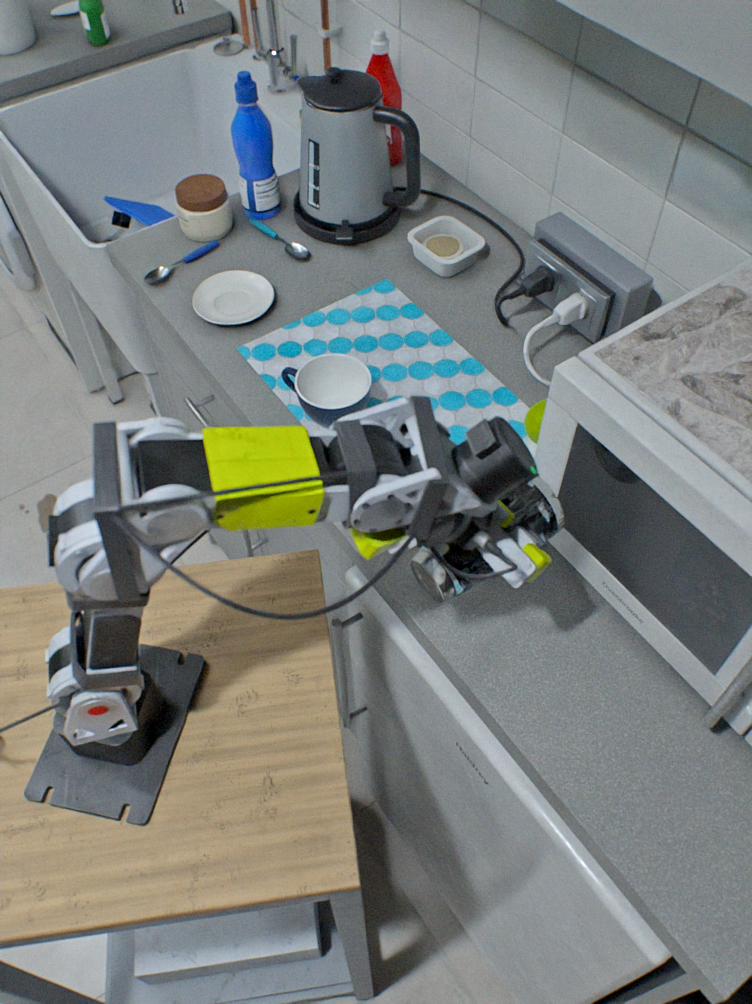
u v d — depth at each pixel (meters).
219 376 1.203
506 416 1.150
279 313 1.282
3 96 1.736
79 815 0.812
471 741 0.952
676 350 0.839
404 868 1.649
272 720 0.867
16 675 0.900
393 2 1.415
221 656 0.911
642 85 1.075
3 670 0.904
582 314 1.183
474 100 1.363
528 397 1.172
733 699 0.773
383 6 1.442
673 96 1.045
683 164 1.082
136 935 1.356
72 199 1.933
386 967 1.545
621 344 0.845
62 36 1.834
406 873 1.643
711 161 1.044
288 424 1.147
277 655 0.911
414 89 1.482
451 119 1.436
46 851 0.792
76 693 0.731
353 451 0.608
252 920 1.368
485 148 1.401
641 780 0.854
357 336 1.248
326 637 0.924
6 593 0.961
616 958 0.888
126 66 1.854
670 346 0.842
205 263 1.356
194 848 0.793
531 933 1.140
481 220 1.416
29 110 1.758
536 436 1.077
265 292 1.292
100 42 1.795
